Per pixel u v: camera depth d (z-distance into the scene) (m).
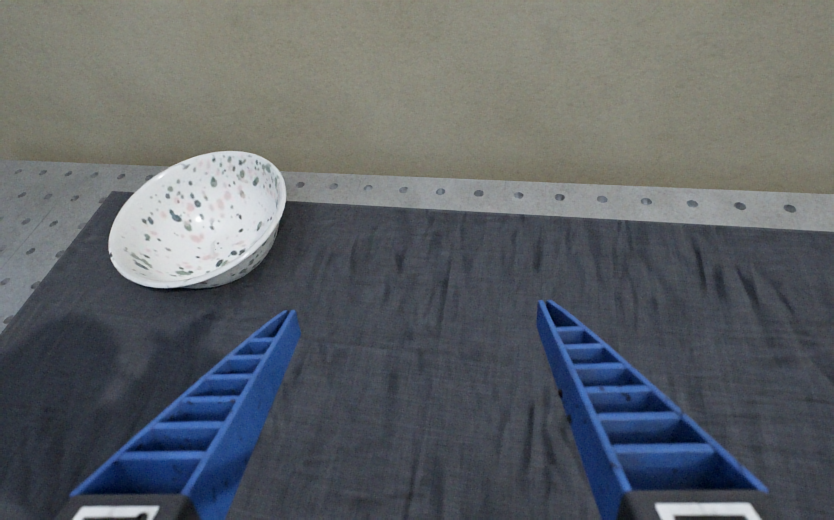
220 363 0.126
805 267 0.433
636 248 0.469
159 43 0.531
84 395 0.445
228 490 0.101
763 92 0.449
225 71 0.548
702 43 0.421
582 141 0.540
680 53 0.432
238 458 0.107
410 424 0.389
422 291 0.470
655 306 0.428
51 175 0.673
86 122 0.675
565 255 0.475
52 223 0.611
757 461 0.342
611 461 0.085
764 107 0.462
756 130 0.486
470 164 0.605
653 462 0.089
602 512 0.091
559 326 0.141
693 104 0.474
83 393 0.446
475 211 0.527
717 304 0.421
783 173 0.526
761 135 0.490
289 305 0.479
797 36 0.401
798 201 0.481
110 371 0.457
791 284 0.424
